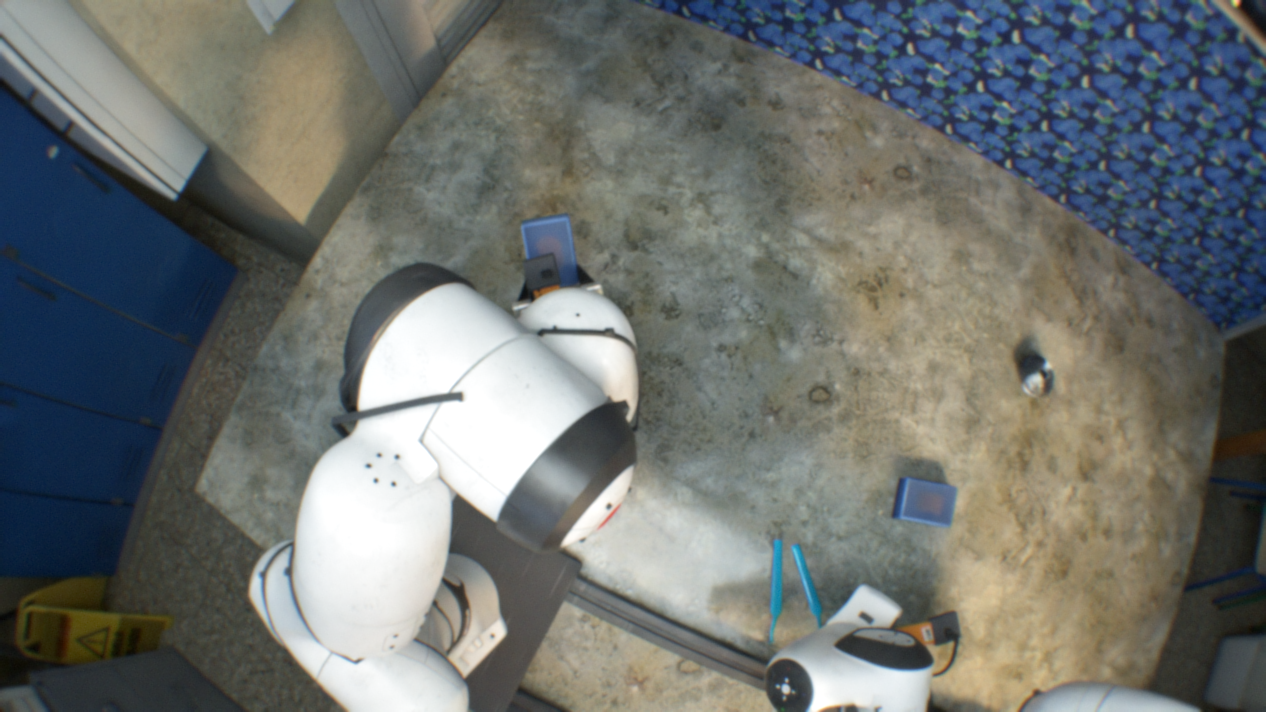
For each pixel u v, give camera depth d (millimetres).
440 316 353
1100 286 997
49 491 1068
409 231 1014
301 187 1036
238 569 1533
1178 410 929
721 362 956
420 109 1083
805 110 1081
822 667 542
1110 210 955
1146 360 957
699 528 891
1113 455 909
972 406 937
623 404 396
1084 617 833
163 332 1440
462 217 1020
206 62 673
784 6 986
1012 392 942
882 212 1026
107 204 1057
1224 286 870
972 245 1013
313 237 1166
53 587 1093
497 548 837
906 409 936
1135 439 916
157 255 1300
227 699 1392
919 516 858
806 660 551
